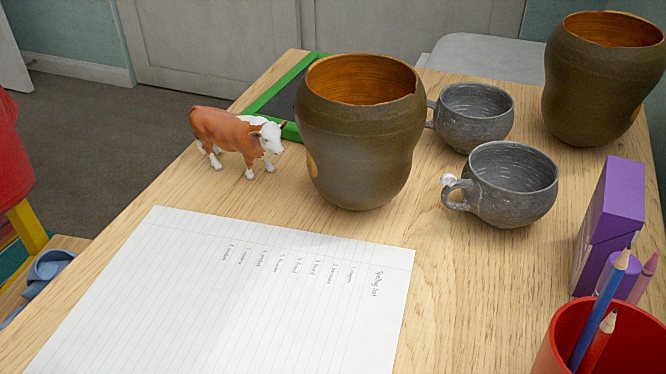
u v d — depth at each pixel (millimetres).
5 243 1511
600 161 621
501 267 493
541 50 1136
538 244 516
